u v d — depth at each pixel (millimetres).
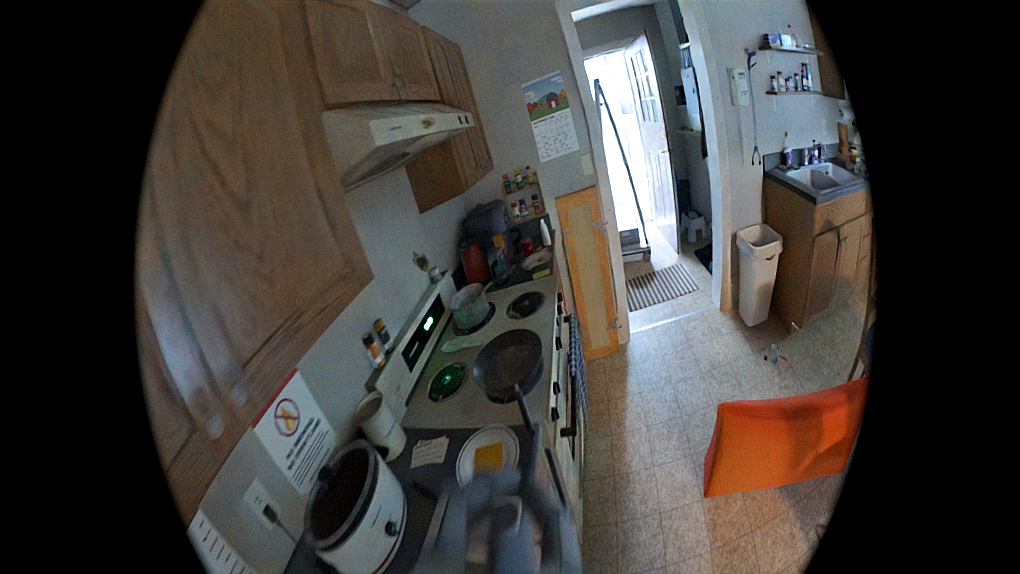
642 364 1856
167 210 151
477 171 1475
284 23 353
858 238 659
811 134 1010
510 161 1801
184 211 185
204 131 210
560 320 1270
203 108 199
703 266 2350
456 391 957
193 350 190
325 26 491
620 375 1878
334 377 753
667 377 1656
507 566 59
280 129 383
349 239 565
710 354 1585
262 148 342
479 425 793
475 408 859
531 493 168
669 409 1466
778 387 1055
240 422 250
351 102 600
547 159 1736
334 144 540
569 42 1403
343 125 518
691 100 2218
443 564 79
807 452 533
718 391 1345
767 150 1253
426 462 737
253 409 279
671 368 1693
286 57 379
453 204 1826
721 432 837
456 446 756
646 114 2924
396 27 841
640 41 2119
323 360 723
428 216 1496
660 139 2460
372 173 918
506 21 1437
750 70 1074
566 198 1783
